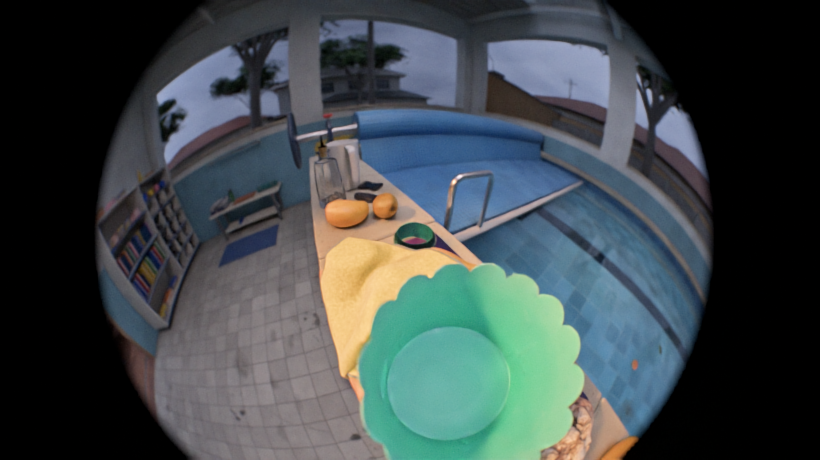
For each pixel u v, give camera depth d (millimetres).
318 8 720
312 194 586
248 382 583
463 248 366
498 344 197
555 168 1520
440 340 216
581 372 64
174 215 972
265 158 1737
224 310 946
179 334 550
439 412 137
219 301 998
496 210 677
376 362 133
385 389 152
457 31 1560
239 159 1523
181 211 1148
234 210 1812
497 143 1309
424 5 1095
